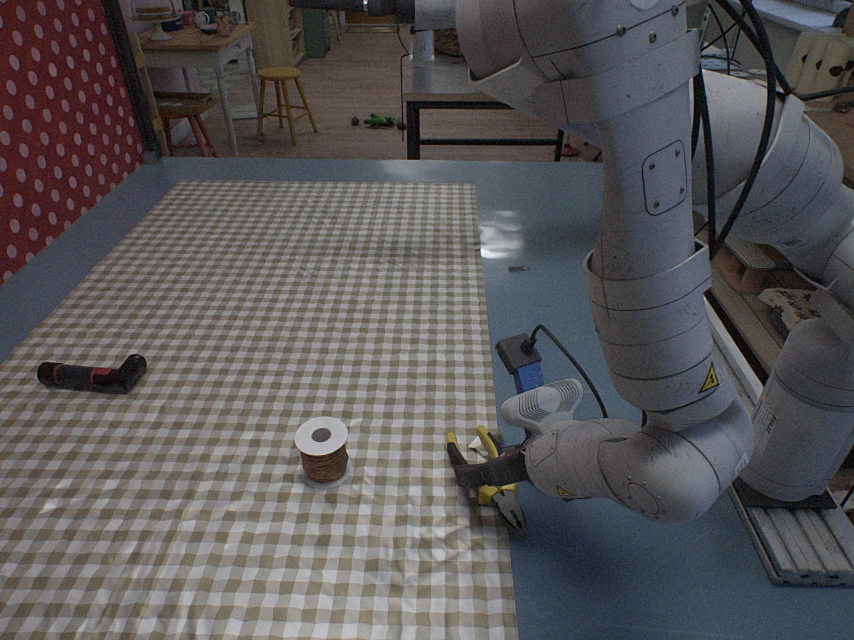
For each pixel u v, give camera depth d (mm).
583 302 1071
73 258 1191
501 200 1434
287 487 729
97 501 710
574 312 1044
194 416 828
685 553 659
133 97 1540
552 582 630
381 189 1482
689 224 342
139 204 1404
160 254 1205
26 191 1165
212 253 1210
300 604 608
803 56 2029
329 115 4775
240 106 4892
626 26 278
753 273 2187
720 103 381
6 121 1109
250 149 4115
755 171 325
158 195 1447
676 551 661
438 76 2566
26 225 1167
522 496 721
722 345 919
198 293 1087
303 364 922
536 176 1560
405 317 1028
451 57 2879
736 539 674
